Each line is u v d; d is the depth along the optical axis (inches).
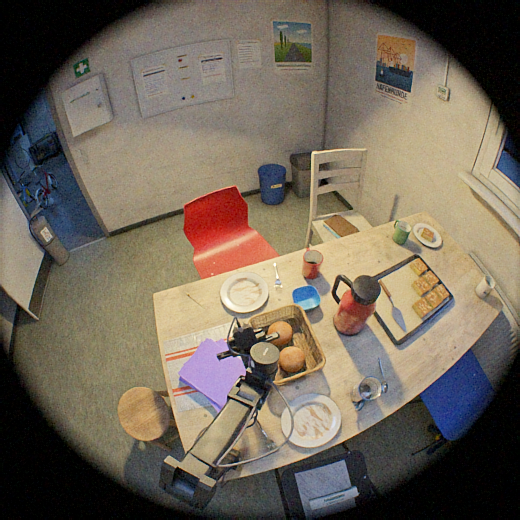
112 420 44.54
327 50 66.35
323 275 39.70
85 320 65.89
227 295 37.35
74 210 112.90
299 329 33.30
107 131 64.05
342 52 60.57
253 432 23.86
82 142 62.01
